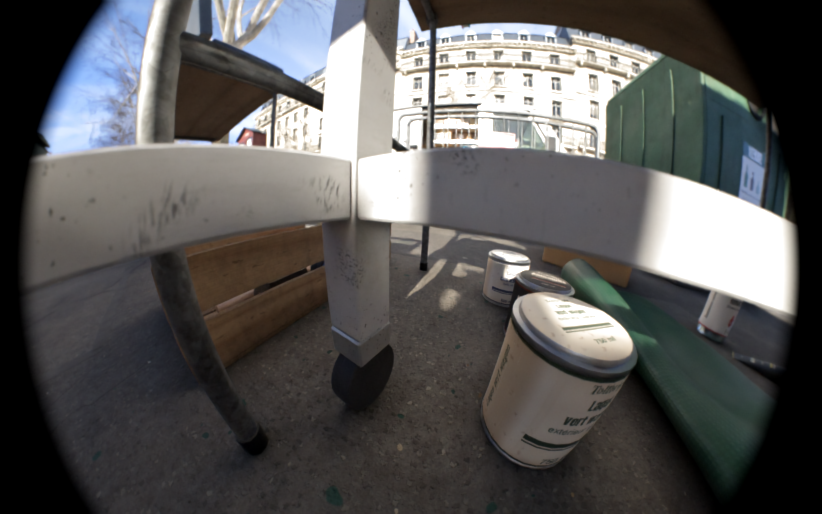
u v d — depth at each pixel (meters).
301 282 0.297
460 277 0.534
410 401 0.182
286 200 0.073
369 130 0.101
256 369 0.189
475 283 0.496
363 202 0.103
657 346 0.138
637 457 0.075
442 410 0.172
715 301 0.150
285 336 0.258
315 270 0.328
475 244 1.009
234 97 0.534
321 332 0.279
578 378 0.079
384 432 0.148
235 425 0.091
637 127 0.733
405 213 0.090
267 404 0.151
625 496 0.054
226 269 0.174
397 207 0.092
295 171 0.073
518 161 0.058
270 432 0.125
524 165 0.058
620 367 0.069
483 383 0.203
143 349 0.142
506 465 0.113
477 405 0.175
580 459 0.099
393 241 0.964
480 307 0.377
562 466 0.099
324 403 0.169
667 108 0.429
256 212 0.062
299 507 0.078
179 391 0.121
